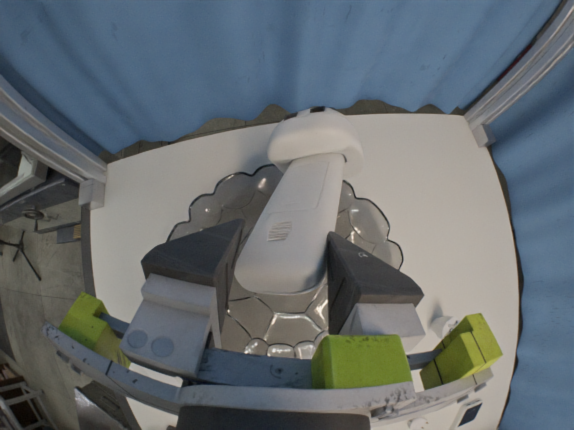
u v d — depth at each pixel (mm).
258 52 235
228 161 334
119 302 278
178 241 82
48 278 1007
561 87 130
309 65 254
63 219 867
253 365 54
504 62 218
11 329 794
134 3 113
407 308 68
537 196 263
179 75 232
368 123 360
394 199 331
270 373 52
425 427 239
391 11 175
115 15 112
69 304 989
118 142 313
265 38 222
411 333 59
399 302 70
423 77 287
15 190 322
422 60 253
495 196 345
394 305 69
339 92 319
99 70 163
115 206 311
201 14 158
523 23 106
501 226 332
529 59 157
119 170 325
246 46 211
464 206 336
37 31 67
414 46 237
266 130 348
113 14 110
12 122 101
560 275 197
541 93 189
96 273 285
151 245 301
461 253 317
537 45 121
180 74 232
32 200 386
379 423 51
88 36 114
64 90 165
